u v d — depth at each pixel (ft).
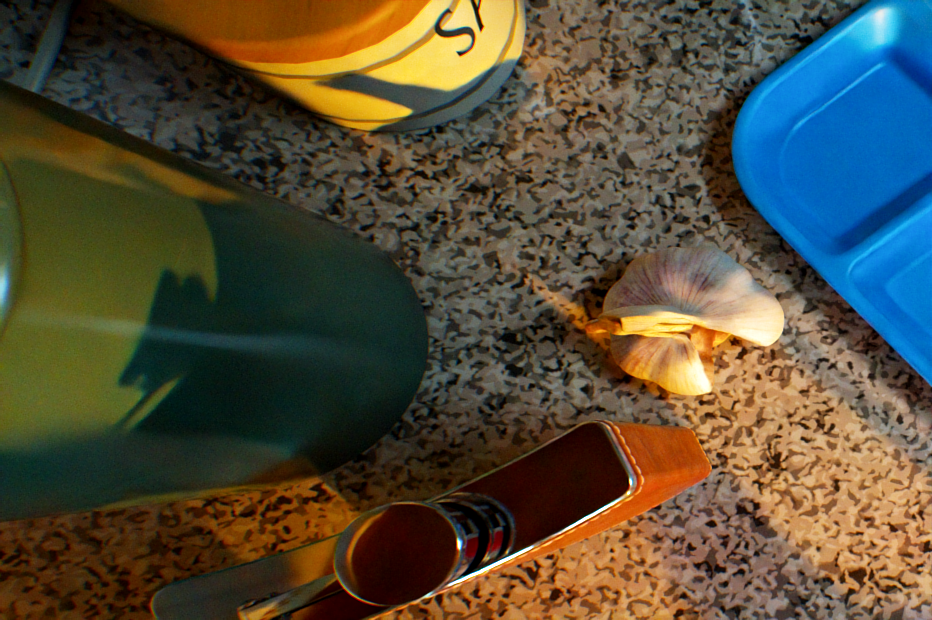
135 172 0.710
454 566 0.632
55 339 0.617
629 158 1.108
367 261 0.997
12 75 1.092
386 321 0.981
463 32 0.992
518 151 1.108
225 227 0.774
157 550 1.058
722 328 0.957
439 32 0.963
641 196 1.103
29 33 1.096
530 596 1.052
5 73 1.085
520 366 1.080
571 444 0.691
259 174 1.104
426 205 1.101
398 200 1.101
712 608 1.050
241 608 0.663
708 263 0.981
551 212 1.100
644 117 1.113
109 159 0.693
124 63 1.116
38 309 0.602
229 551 1.057
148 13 0.888
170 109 1.111
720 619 1.049
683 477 0.883
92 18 1.121
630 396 1.076
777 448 1.070
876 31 1.076
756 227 1.099
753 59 1.122
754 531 1.059
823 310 1.088
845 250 1.031
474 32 1.008
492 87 1.095
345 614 0.678
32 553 1.058
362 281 0.956
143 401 0.703
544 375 1.079
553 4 1.128
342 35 0.892
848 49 1.071
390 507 0.636
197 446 0.793
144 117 1.110
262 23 0.887
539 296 1.089
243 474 0.905
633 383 1.078
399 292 1.030
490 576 1.054
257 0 0.889
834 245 1.058
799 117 1.100
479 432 1.072
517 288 1.090
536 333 1.084
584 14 1.127
